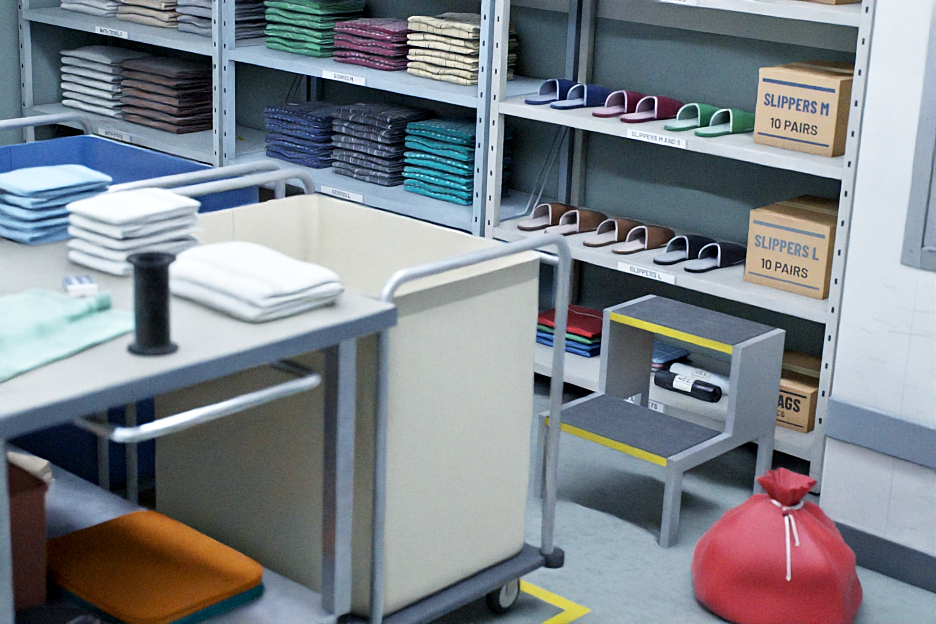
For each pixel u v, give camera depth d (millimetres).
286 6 5499
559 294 3392
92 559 3119
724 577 3593
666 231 4757
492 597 3556
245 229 3693
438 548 3331
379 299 2986
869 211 3712
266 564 3422
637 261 4584
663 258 4566
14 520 2939
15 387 2421
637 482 4342
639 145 5023
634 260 4593
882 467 3821
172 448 3564
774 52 4642
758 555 3556
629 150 5052
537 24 5198
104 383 2453
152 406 3832
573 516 4116
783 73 4224
